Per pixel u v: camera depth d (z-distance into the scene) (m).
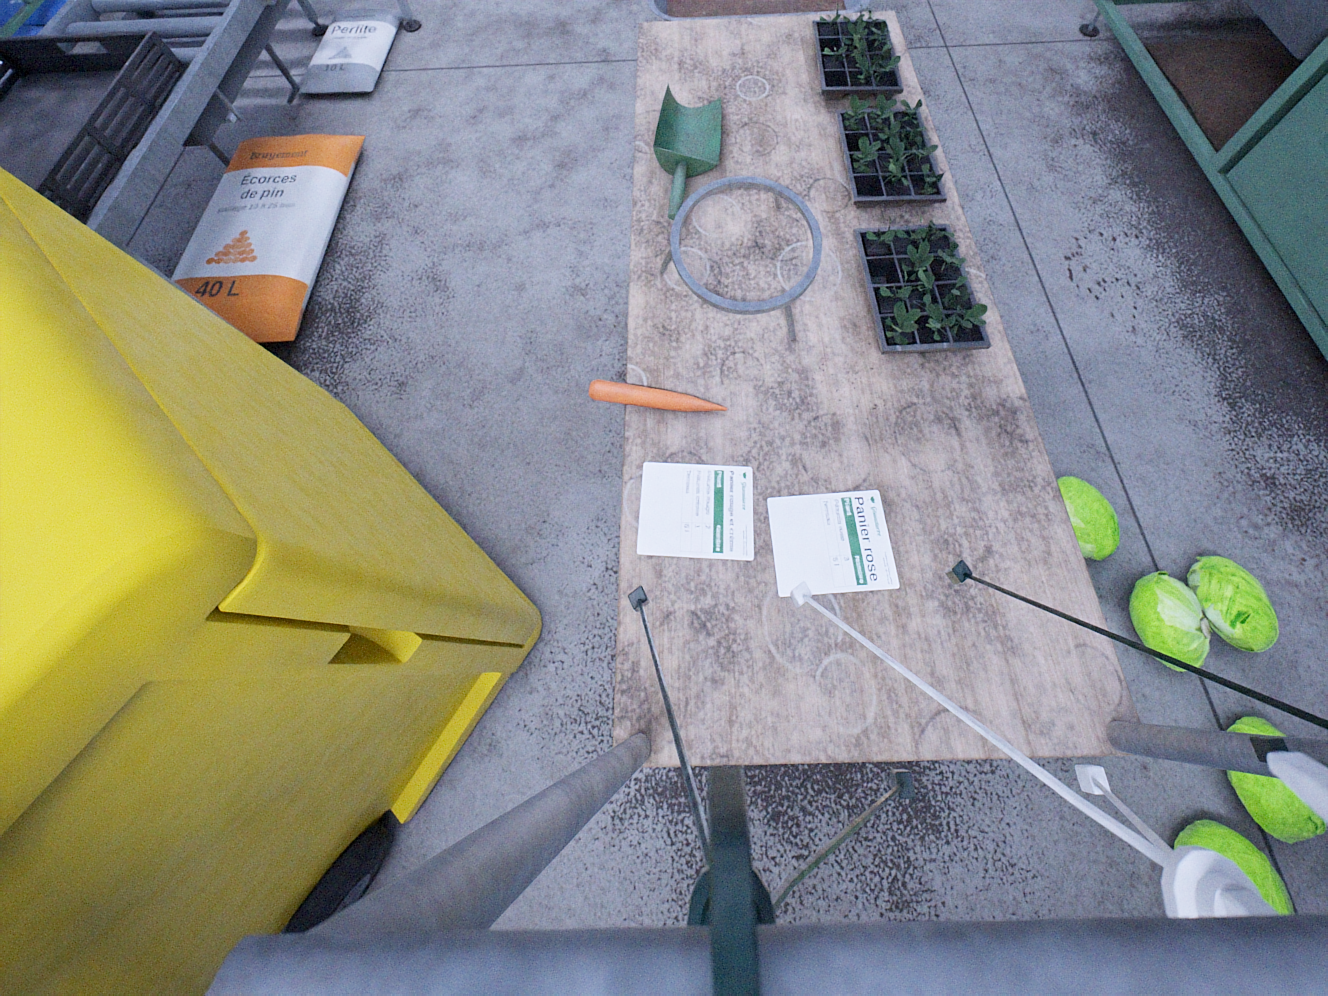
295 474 0.831
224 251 1.958
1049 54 2.549
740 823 0.143
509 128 2.420
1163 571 1.490
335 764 0.953
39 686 0.437
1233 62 2.367
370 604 0.758
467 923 0.193
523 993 0.128
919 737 0.715
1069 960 0.129
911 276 0.998
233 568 0.543
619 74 2.576
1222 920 0.136
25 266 0.682
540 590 1.515
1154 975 0.127
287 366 1.546
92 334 0.669
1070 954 0.130
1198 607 1.354
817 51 1.332
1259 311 1.865
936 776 1.295
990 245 2.033
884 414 0.929
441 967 0.132
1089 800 1.265
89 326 0.682
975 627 0.773
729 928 0.126
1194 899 0.186
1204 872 0.190
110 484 0.503
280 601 0.614
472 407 1.785
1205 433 1.669
